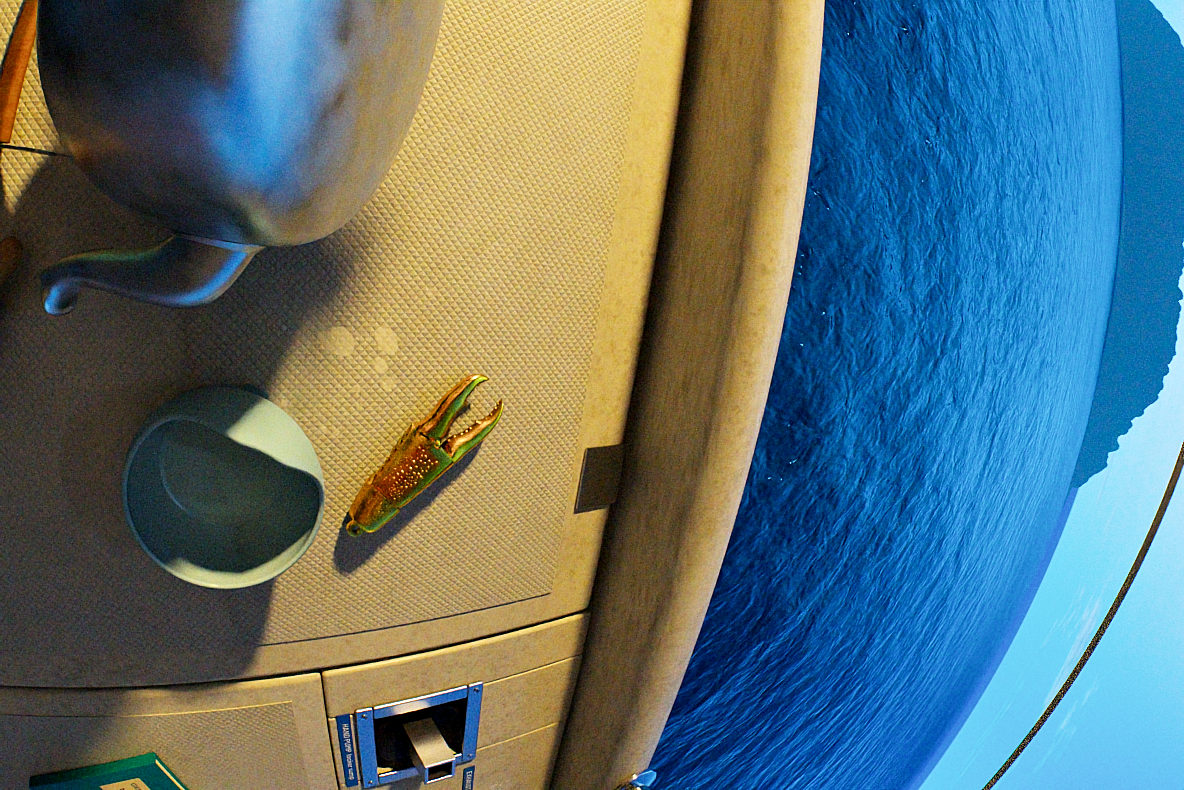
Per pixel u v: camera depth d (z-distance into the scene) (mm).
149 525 254
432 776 422
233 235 173
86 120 116
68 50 99
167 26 100
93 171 137
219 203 149
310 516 304
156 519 263
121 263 181
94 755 270
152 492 266
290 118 139
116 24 97
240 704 346
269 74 122
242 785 356
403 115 228
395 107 211
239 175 139
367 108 181
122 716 285
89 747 267
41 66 104
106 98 111
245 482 310
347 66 153
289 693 370
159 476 274
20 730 228
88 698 268
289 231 179
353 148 184
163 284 183
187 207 152
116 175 137
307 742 389
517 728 533
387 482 355
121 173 135
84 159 131
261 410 259
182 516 285
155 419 230
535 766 575
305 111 143
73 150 128
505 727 522
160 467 275
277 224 169
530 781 581
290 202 164
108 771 268
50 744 245
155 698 302
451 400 372
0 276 185
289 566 287
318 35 131
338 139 169
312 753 394
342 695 399
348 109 167
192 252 182
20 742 227
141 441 226
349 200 206
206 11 100
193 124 120
